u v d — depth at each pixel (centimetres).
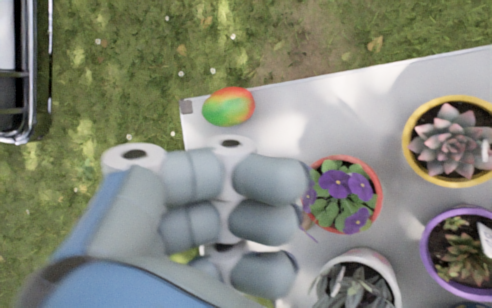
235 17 145.2
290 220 19.8
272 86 68.4
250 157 18.7
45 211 198.8
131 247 13.1
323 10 132.1
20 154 201.2
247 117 66.8
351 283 49.5
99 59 173.4
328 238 67.6
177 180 17.8
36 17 172.1
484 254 49.4
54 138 190.5
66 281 10.6
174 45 157.3
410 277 63.0
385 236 63.7
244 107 65.0
